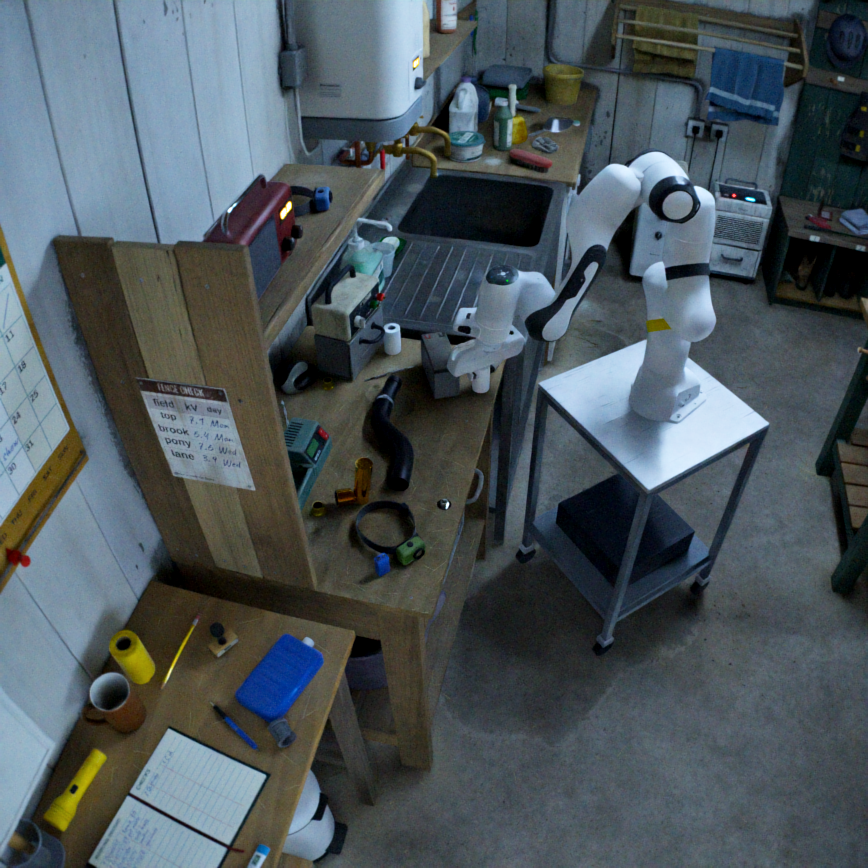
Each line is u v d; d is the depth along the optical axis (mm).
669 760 2063
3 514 961
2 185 862
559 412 2029
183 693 1260
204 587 1576
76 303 1069
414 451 1756
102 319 1081
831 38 3030
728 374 3389
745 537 2691
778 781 1991
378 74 1678
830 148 3535
